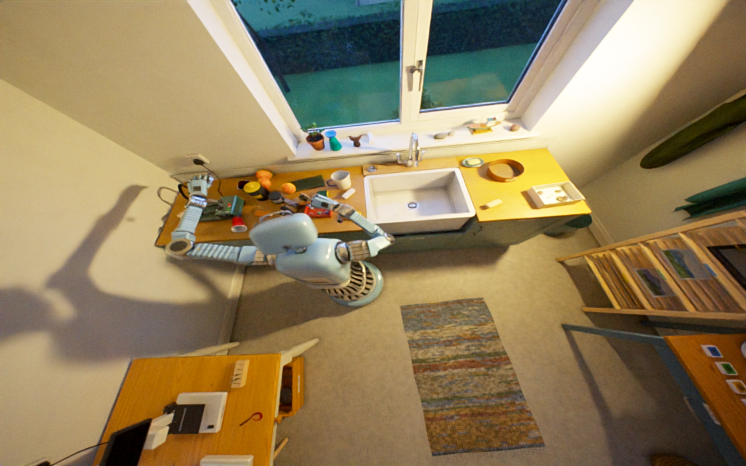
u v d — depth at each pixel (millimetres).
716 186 1222
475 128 1306
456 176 1394
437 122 1379
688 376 953
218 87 952
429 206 1549
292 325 1854
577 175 1826
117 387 1104
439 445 1405
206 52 820
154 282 1338
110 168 1194
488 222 1274
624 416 1389
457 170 1403
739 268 961
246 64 971
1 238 829
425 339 1702
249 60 980
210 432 959
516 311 1738
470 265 1952
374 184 1528
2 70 846
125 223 1230
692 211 1328
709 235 1055
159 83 923
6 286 827
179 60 842
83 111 1032
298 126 1368
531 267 1892
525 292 1799
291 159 1404
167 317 1387
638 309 1330
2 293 816
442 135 1329
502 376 1544
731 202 1155
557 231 1878
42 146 961
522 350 1610
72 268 1003
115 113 1051
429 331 1727
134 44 785
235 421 993
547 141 1357
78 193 1056
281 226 666
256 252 893
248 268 2155
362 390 1589
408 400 1535
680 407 1384
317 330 1816
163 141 1238
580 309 1701
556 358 1567
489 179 1344
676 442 1313
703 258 1008
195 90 960
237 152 1355
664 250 1220
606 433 1360
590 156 1576
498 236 1603
